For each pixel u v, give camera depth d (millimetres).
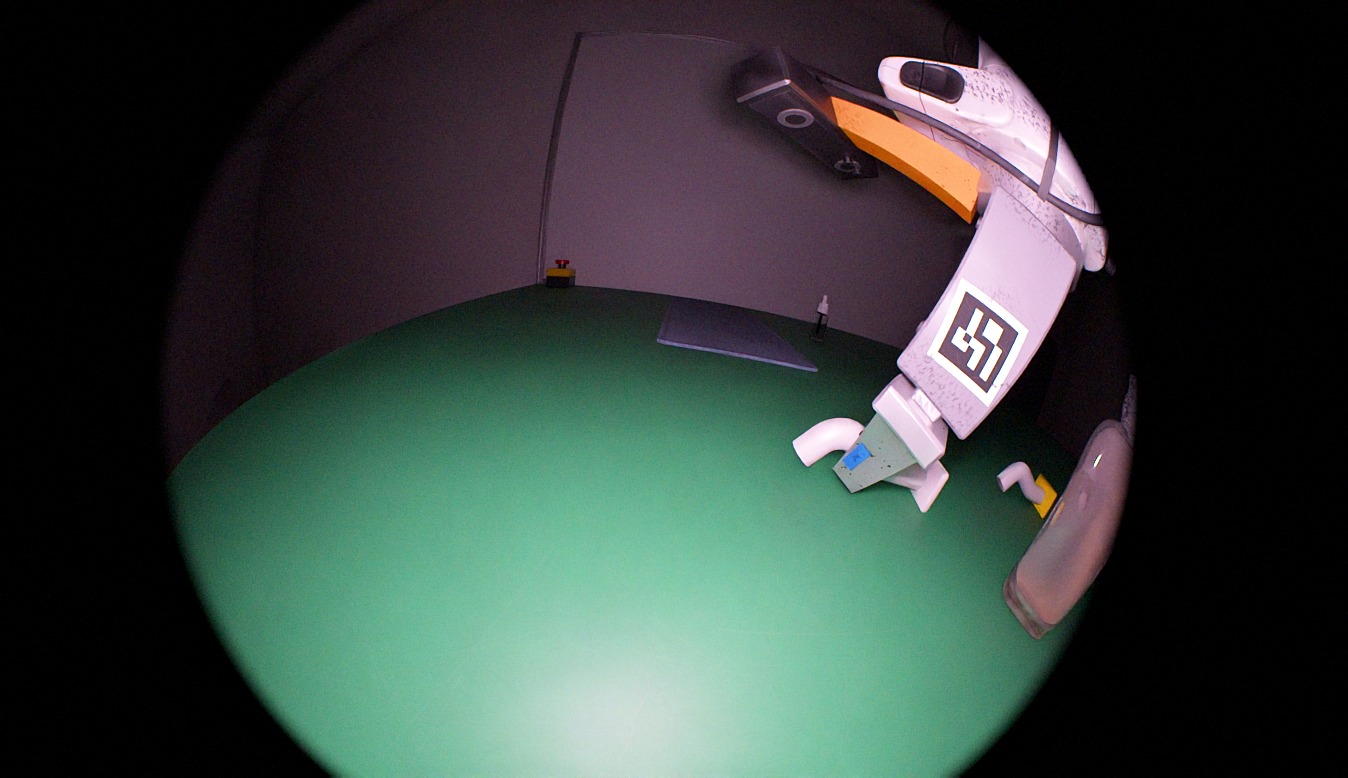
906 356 84
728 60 511
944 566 79
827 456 164
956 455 177
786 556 97
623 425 172
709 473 141
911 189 622
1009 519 92
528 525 99
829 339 617
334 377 170
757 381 270
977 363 59
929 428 75
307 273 884
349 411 135
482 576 76
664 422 181
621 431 166
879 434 99
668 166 713
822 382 300
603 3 410
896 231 710
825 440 134
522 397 187
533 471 126
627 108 626
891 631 59
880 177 633
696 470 142
